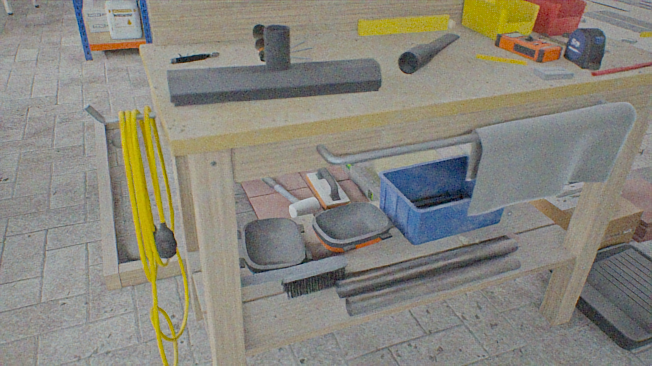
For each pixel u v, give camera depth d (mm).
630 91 1048
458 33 1241
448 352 1376
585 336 1443
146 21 3189
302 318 1127
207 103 834
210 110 816
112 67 3102
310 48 1051
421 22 1231
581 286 1412
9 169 2080
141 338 1381
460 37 1213
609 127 969
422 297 1195
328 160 792
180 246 1709
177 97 813
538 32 1256
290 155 816
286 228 1341
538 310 1520
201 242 875
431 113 879
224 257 893
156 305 1035
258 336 1081
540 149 923
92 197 1933
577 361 1369
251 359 1334
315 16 1176
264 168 810
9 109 2552
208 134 745
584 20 3820
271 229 1344
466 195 1564
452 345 1397
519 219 1476
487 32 1215
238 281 934
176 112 805
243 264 1208
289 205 1905
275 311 1142
